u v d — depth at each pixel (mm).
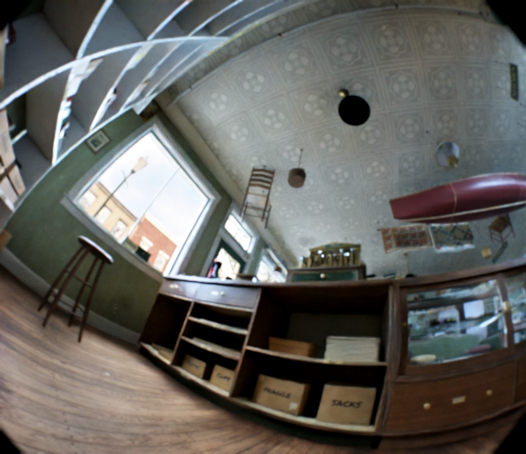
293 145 2658
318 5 1000
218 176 3353
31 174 533
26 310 505
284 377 1109
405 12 668
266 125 2501
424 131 1741
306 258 1522
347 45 1316
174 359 1209
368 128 2077
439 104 1351
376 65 1381
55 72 187
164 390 804
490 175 1300
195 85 2059
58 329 676
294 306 1477
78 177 1385
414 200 2198
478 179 1439
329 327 1382
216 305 1370
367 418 523
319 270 1211
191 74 2010
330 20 1122
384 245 2954
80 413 218
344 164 2653
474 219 1715
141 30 365
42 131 447
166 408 580
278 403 778
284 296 1323
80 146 1369
